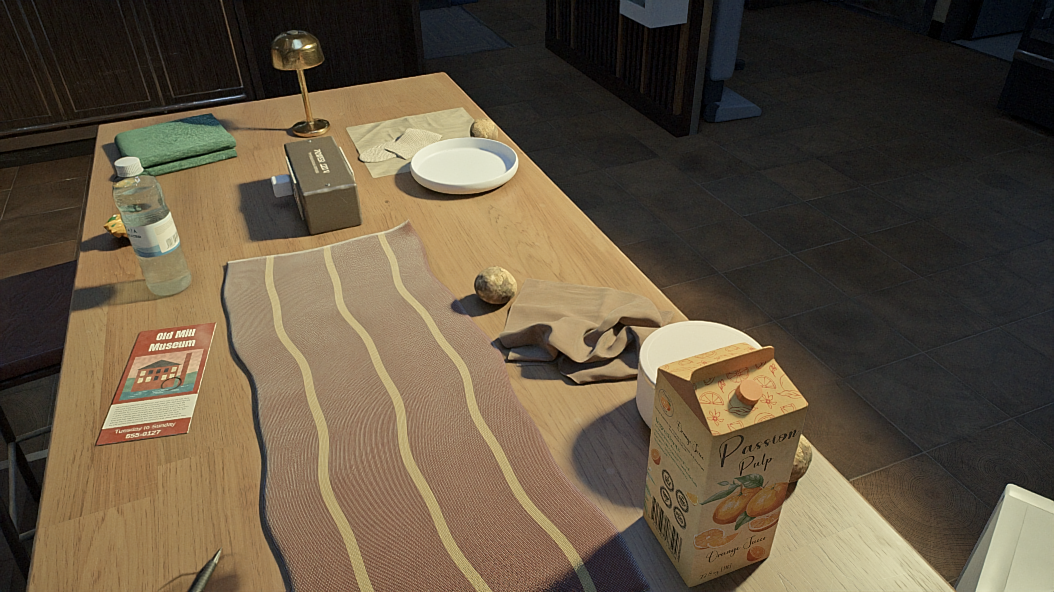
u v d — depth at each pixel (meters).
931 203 3.146
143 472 0.821
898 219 3.045
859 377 2.277
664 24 3.399
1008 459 2.001
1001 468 1.976
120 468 0.827
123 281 1.133
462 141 1.463
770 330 2.475
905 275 2.717
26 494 1.985
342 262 1.158
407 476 0.805
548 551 0.724
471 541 0.736
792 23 5.320
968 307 2.552
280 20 4.012
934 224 3.006
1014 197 3.171
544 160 3.580
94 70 3.530
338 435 0.857
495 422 0.866
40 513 0.780
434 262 1.156
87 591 0.703
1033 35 3.597
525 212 1.278
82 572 0.720
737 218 3.083
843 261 2.802
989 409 2.154
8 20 3.304
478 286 1.036
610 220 3.095
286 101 1.736
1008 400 2.182
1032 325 2.463
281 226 1.259
